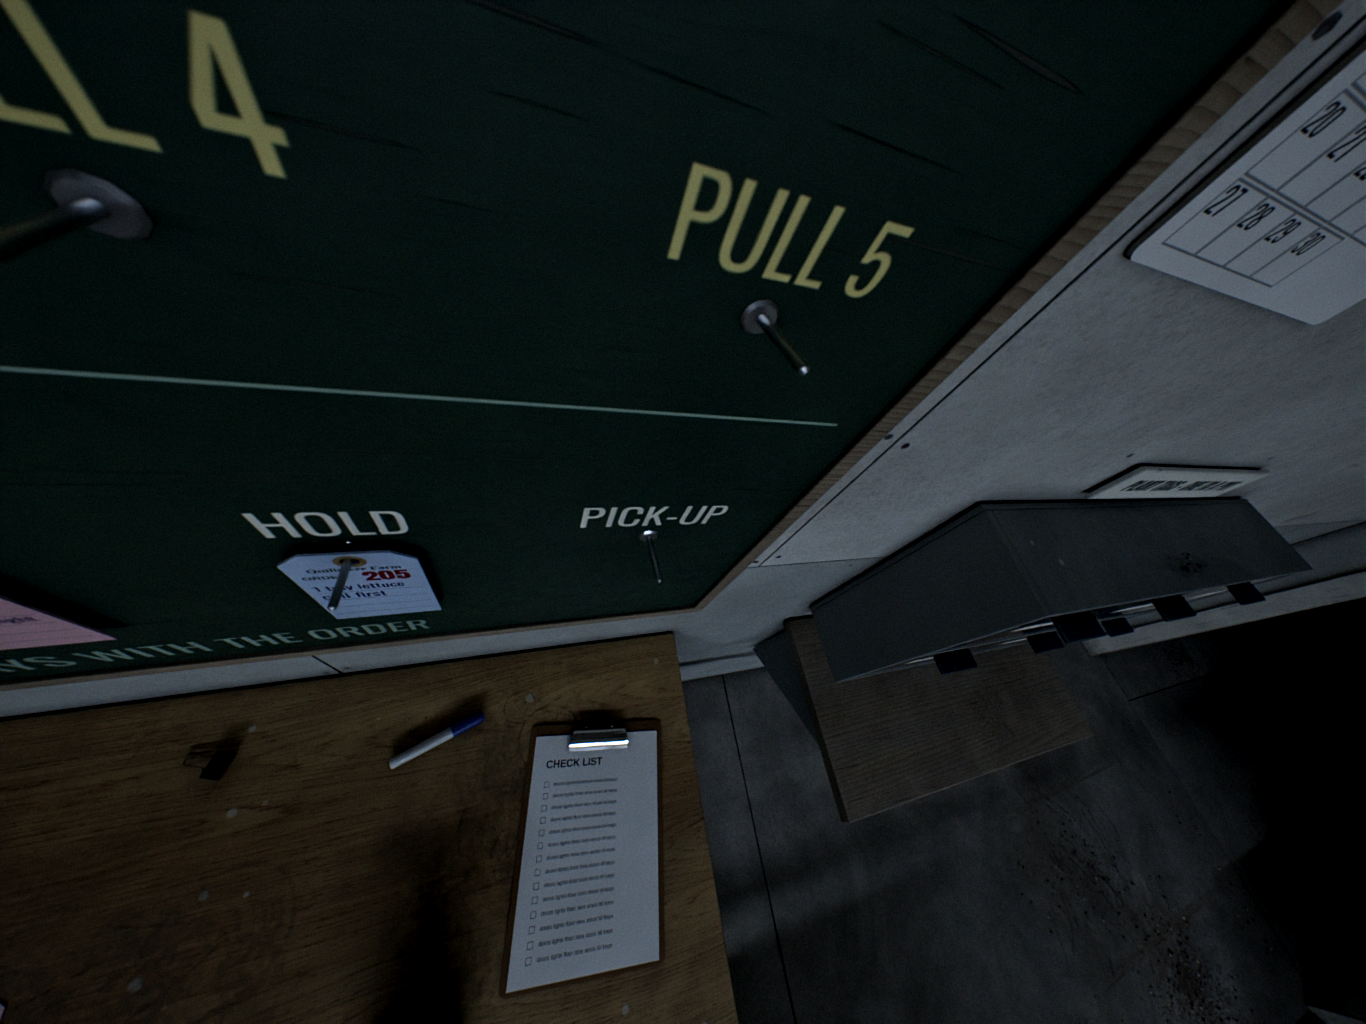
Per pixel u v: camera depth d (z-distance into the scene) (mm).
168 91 121
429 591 414
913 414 385
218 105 125
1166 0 148
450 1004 562
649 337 226
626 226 176
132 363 184
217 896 549
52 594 316
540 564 441
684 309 215
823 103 154
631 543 441
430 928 591
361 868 600
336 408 225
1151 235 257
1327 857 2281
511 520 356
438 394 230
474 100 135
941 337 270
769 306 221
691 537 459
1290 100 211
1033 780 1975
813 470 386
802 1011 1314
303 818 607
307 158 139
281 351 192
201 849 564
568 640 819
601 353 228
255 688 663
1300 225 275
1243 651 3023
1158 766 2246
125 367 185
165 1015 493
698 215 178
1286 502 1061
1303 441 674
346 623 472
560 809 698
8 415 192
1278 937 1946
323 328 187
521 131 144
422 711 713
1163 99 176
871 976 1412
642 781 754
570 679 807
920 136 169
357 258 166
